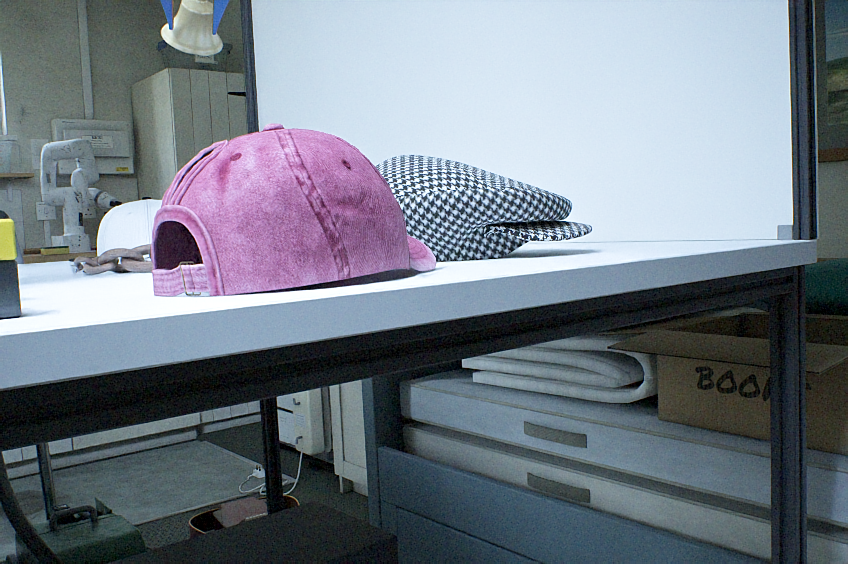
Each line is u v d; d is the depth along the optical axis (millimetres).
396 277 609
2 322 410
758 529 1174
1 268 423
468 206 775
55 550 1855
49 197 3376
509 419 1561
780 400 931
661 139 1064
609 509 1388
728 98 987
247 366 458
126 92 3999
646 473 1321
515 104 1257
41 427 386
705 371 1261
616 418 1389
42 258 3201
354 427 2736
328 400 2995
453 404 1688
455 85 1357
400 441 1870
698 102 1018
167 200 538
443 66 1375
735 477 1196
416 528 1714
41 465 2172
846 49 1814
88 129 3804
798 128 908
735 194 991
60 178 3793
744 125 974
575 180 1180
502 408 1574
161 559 1189
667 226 1069
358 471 2729
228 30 4162
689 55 1022
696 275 749
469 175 789
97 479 3138
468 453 1664
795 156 910
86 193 3472
